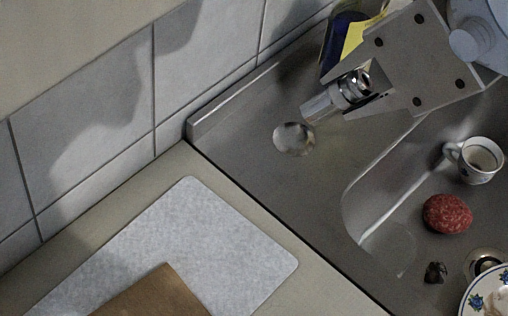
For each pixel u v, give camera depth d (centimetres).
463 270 93.8
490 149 100.6
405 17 42.8
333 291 72.9
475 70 40.9
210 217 76.0
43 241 72.7
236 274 72.7
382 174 86.9
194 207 76.5
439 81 43.6
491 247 96.1
